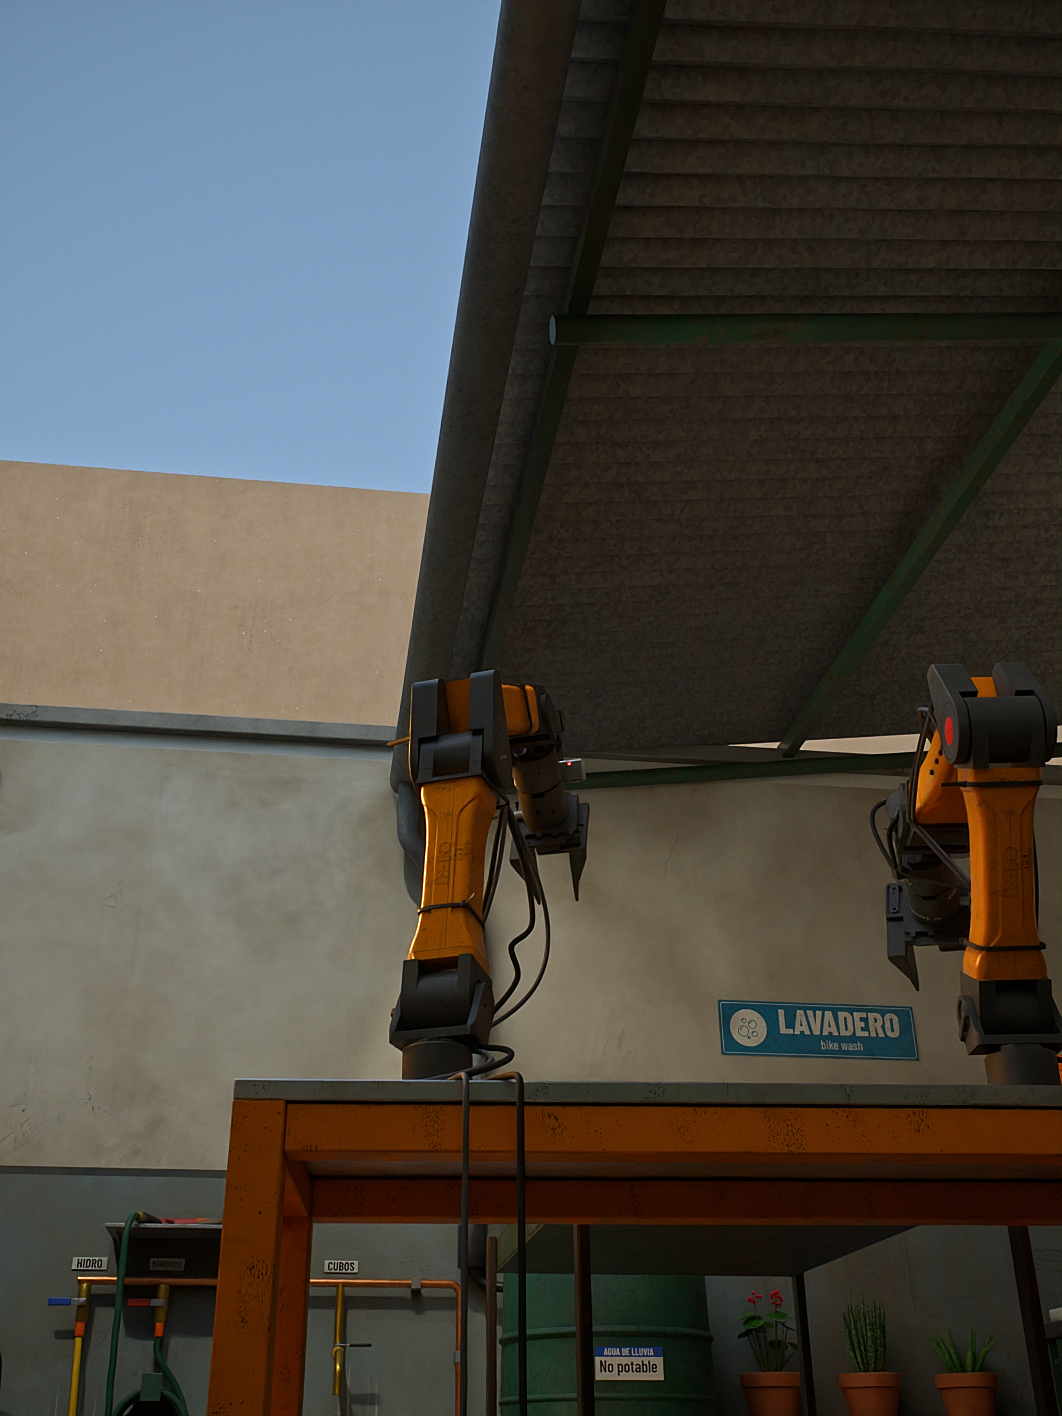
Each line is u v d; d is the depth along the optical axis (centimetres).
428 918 133.7
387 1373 376.2
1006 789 131.2
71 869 427.2
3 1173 385.8
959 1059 438.1
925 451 340.8
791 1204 135.7
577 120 243.0
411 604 923.0
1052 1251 415.0
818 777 476.9
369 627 910.8
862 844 467.6
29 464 932.0
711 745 472.3
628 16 224.7
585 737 455.8
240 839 438.9
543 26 212.2
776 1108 109.6
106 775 442.5
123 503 928.1
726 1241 178.7
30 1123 392.6
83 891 424.6
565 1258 191.6
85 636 880.1
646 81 238.2
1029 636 433.0
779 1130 108.8
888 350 309.5
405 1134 107.1
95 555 907.4
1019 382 323.1
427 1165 130.5
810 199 265.0
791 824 467.4
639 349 299.3
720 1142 108.1
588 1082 109.5
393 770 442.3
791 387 313.5
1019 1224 138.7
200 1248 384.0
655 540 362.6
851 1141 108.7
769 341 277.9
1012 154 264.1
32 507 917.3
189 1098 401.5
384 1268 388.0
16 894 421.4
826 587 392.6
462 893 134.1
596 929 441.3
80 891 424.5
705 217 267.6
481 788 140.5
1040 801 484.5
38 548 904.1
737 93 241.5
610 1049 424.5
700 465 336.9
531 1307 346.0
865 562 386.7
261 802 445.4
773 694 446.2
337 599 917.0
